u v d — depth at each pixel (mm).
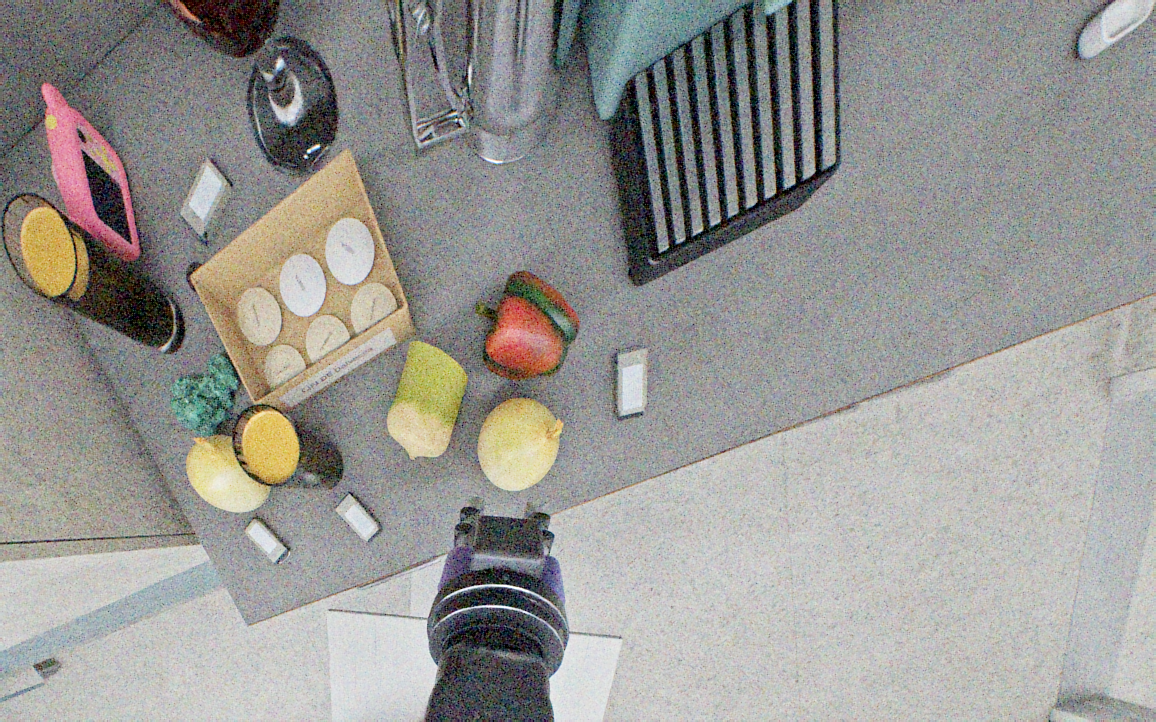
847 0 257
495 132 286
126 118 333
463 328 355
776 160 281
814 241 301
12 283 368
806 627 1245
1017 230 284
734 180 266
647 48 244
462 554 170
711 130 259
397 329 339
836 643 1250
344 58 301
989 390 971
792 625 1249
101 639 1681
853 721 1339
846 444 1053
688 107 256
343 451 410
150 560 484
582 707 463
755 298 319
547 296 288
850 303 312
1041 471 1015
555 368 329
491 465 333
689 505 1163
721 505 1150
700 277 319
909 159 279
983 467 1029
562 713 470
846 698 1312
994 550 1095
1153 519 1019
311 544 454
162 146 337
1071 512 1038
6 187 365
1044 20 249
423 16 287
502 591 134
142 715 1818
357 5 290
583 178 307
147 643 1654
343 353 339
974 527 1082
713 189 269
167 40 311
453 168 315
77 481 370
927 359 318
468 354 362
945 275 298
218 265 328
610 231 316
